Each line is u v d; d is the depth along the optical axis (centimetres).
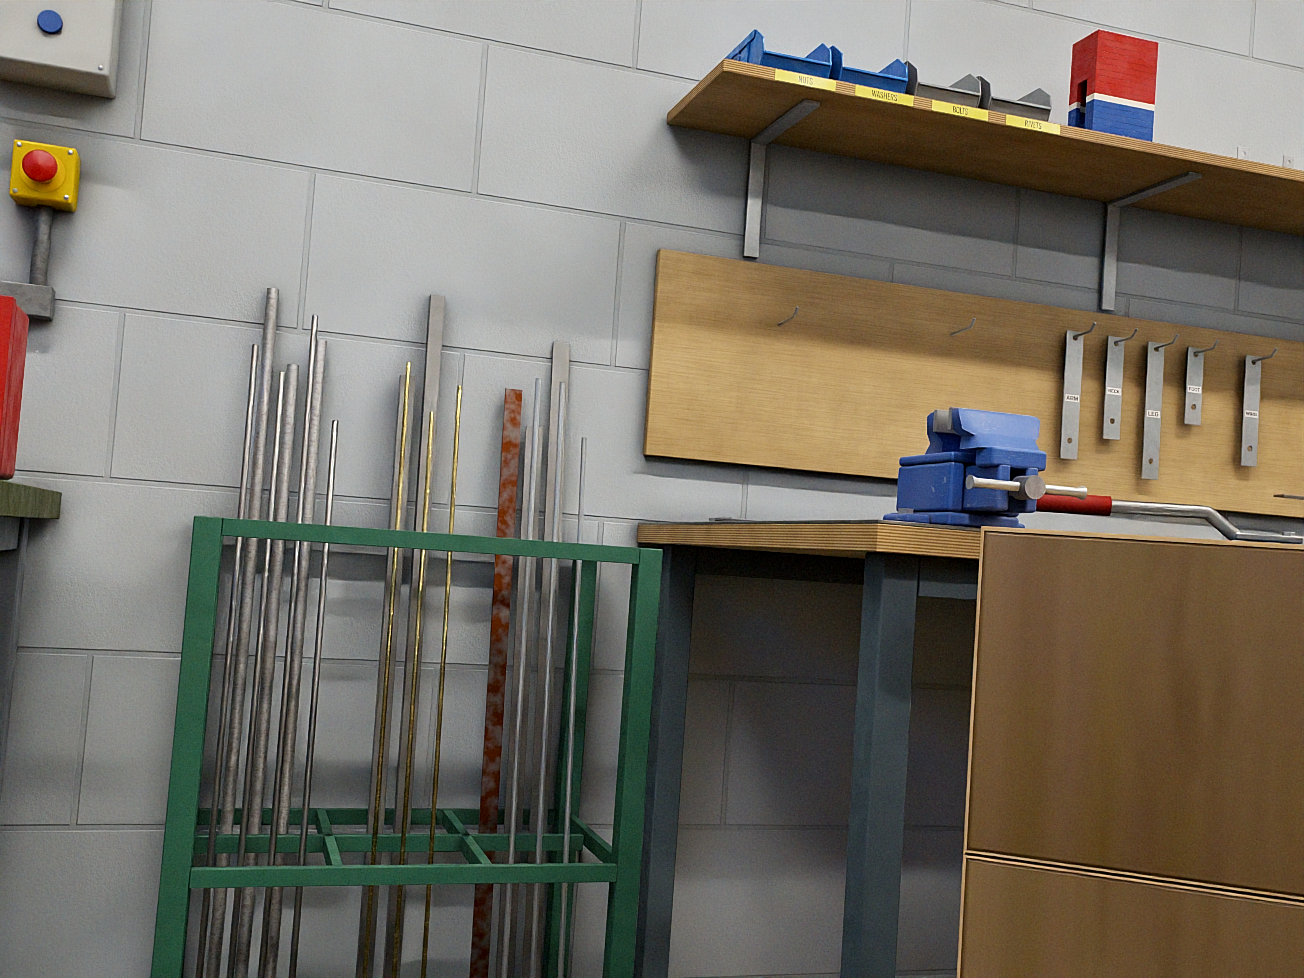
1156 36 221.2
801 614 198.0
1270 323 227.2
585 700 181.8
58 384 166.4
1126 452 214.8
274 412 174.5
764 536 143.8
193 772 138.3
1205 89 224.1
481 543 148.6
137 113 170.2
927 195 206.7
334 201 177.7
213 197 172.9
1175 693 57.0
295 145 176.3
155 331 170.2
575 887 185.8
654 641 154.8
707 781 192.5
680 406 190.6
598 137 189.8
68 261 167.2
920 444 202.9
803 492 198.6
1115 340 212.8
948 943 204.4
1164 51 221.6
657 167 192.5
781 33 199.4
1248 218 220.6
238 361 173.3
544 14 187.7
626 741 153.5
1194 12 223.7
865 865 122.0
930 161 201.4
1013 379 208.5
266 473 174.0
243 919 162.4
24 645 164.4
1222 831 56.0
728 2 196.8
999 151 194.6
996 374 207.5
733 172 196.3
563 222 187.8
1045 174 204.0
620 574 189.1
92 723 166.6
